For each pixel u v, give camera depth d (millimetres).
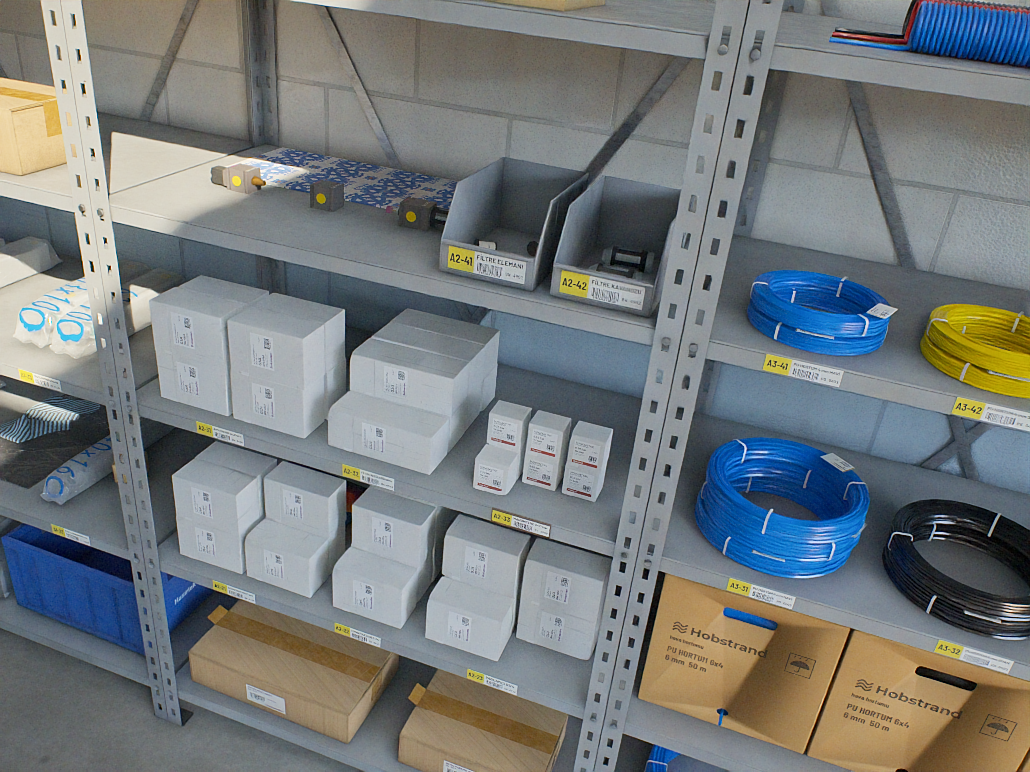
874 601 1322
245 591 1759
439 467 1530
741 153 1065
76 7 1297
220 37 1801
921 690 1387
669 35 1038
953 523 1453
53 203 1485
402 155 1776
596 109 1603
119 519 1914
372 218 1499
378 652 2020
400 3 1132
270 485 1761
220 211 1460
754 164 1550
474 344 1629
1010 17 975
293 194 1576
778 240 1593
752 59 1015
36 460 2070
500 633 1617
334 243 1377
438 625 1662
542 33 1087
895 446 1687
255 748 2016
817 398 1699
